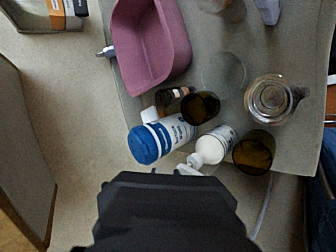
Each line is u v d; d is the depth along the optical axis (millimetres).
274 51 183
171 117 365
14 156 180
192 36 299
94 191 490
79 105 446
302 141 191
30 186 201
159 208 68
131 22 403
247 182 882
